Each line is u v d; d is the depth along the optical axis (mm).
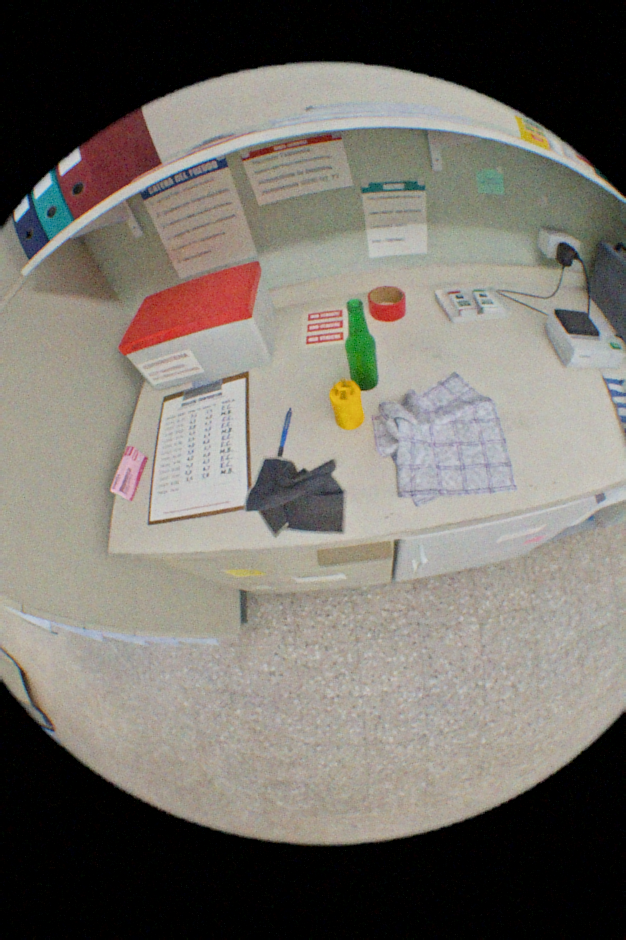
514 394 578
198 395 712
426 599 1223
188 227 594
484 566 1236
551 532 811
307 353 720
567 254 545
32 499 424
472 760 785
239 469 600
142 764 880
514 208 551
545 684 896
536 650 996
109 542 579
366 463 566
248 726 1047
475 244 674
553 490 475
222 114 334
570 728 683
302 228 645
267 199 564
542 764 591
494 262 717
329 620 1252
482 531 635
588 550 1136
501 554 991
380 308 699
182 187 494
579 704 754
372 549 602
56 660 1243
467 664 1050
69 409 554
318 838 541
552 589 1108
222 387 712
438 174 506
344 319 752
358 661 1147
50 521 462
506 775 649
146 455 668
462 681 1017
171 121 306
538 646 1003
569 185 410
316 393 659
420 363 652
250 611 1320
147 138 315
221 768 916
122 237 567
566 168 352
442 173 502
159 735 1017
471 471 519
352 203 591
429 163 481
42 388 471
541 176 427
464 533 626
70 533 511
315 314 783
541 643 1005
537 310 650
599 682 773
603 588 1024
